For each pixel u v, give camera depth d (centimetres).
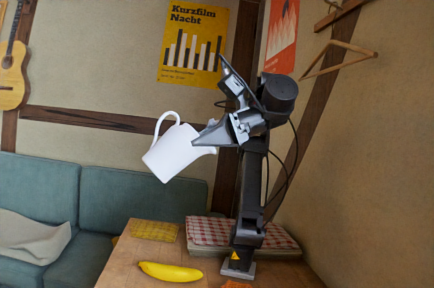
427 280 34.9
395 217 46.3
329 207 72.1
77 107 181.1
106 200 157.2
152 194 159.3
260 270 71.9
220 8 182.9
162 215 161.8
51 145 181.8
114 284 55.6
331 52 79.7
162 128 187.8
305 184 89.4
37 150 181.1
